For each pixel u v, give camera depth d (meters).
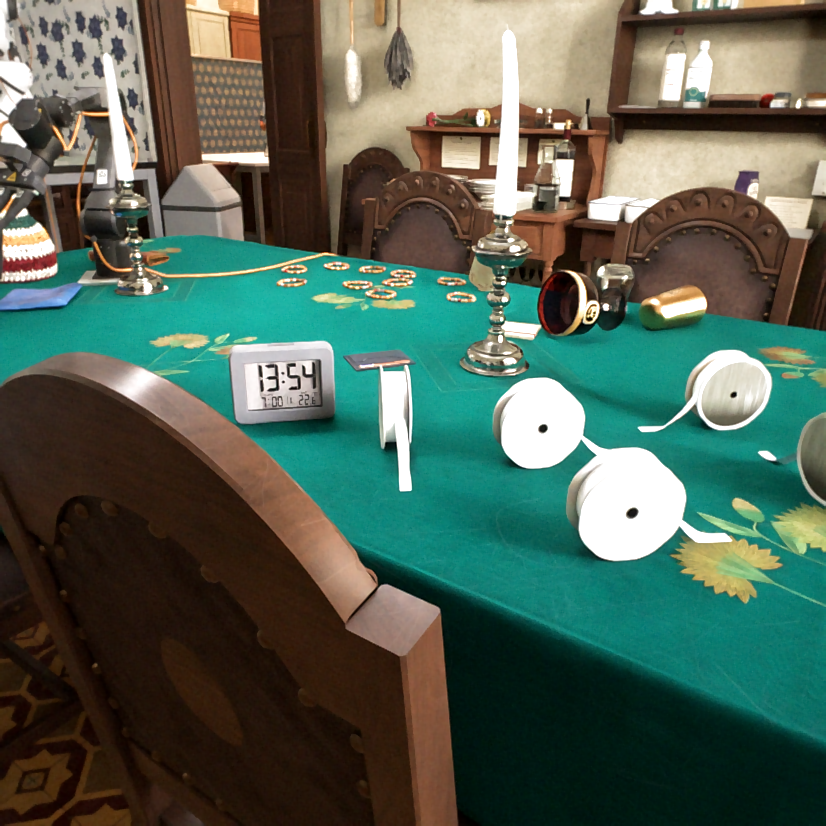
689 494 0.722
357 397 0.960
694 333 1.282
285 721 0.403
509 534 0.647
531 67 2.824
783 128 2.391
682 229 1.492
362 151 3.356
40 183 1.272
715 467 0.780
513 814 0.606
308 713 0.381
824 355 1.171
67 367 0.361
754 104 2.322
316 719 0.379
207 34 6.245
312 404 0.882
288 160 3.604
